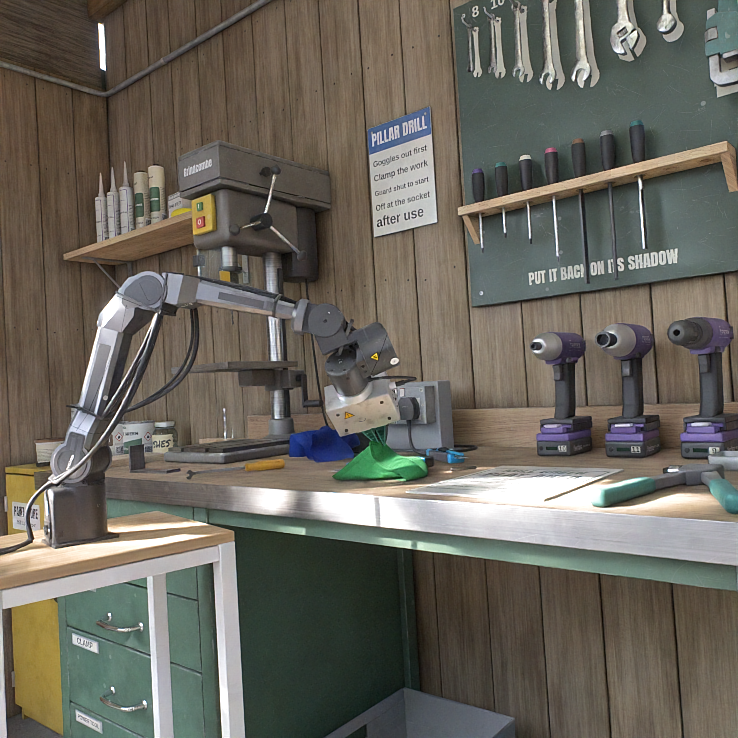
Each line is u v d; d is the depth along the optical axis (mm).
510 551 923
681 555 749
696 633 1406
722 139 1341
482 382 1713
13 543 1088
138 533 1107
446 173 1771
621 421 1324
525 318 1637
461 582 1762
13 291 2474
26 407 2482
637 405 1336
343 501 1062
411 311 1850
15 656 2362
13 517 2355
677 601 1429
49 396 2549
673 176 1399
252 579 1433
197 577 1356
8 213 2478
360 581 1686
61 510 1047
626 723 1500
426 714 1668
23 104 2545
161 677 1281
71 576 931
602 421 1497
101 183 2644
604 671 1530
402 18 1853
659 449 1355
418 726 1683
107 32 2792
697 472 950
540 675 1626
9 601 883
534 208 1594
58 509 1045
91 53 2801
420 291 1829
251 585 1430
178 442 2530
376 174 1909
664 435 1415
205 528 1115
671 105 1400
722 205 1343
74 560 944
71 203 2660
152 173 2369
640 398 1346
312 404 1835
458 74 1718
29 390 2494
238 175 1757
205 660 1343
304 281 2050
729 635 1368
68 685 1694
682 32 1384
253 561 1438
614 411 1480
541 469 1183
